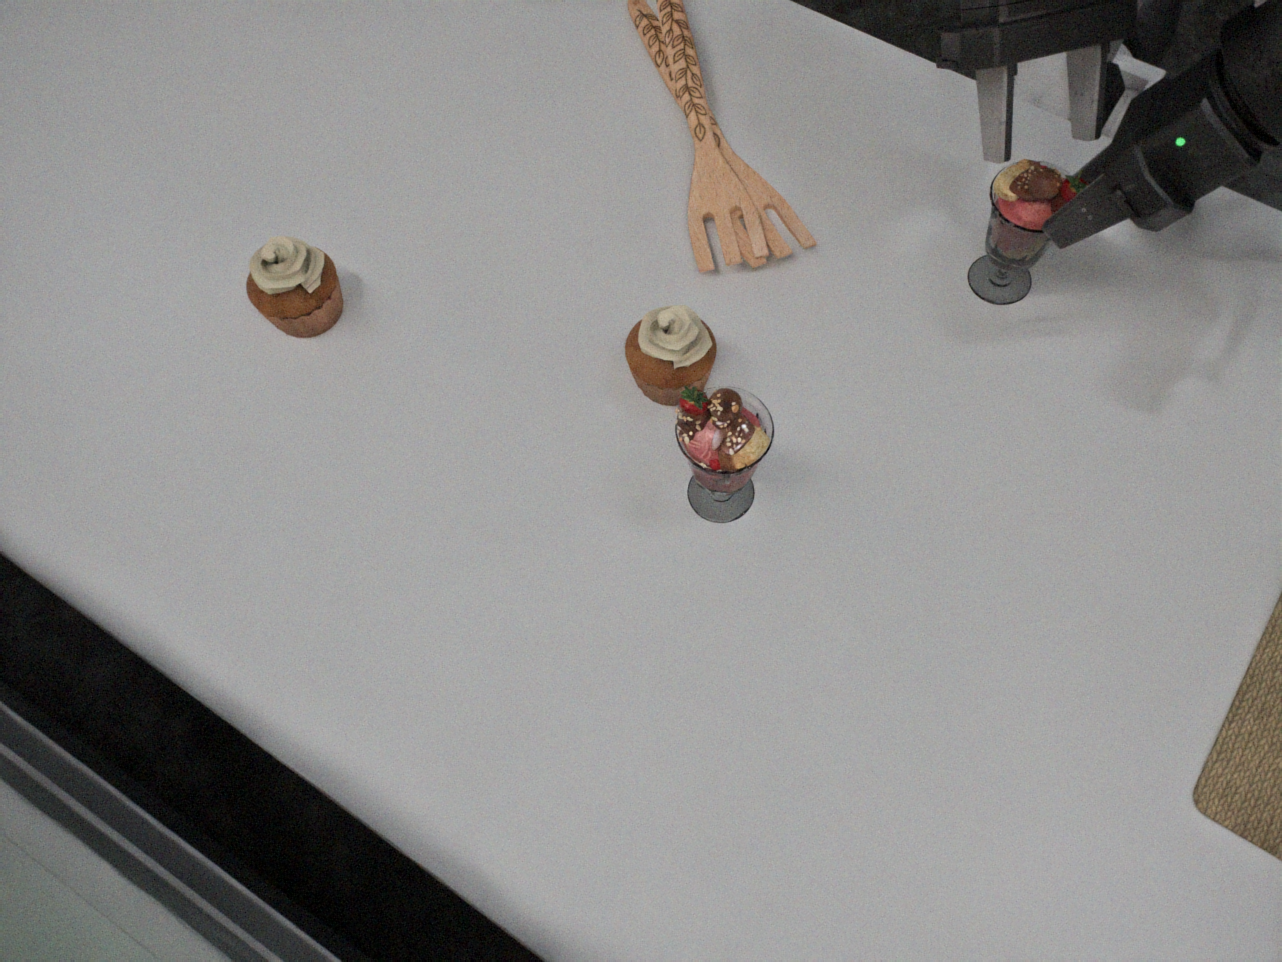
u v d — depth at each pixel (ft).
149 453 2.483
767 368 2.543
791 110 2.891
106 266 2.718
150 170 2.851
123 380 2.571
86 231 2.768
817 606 2.283
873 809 2.102
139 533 2.396
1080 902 2.023
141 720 4.644
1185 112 1.998
